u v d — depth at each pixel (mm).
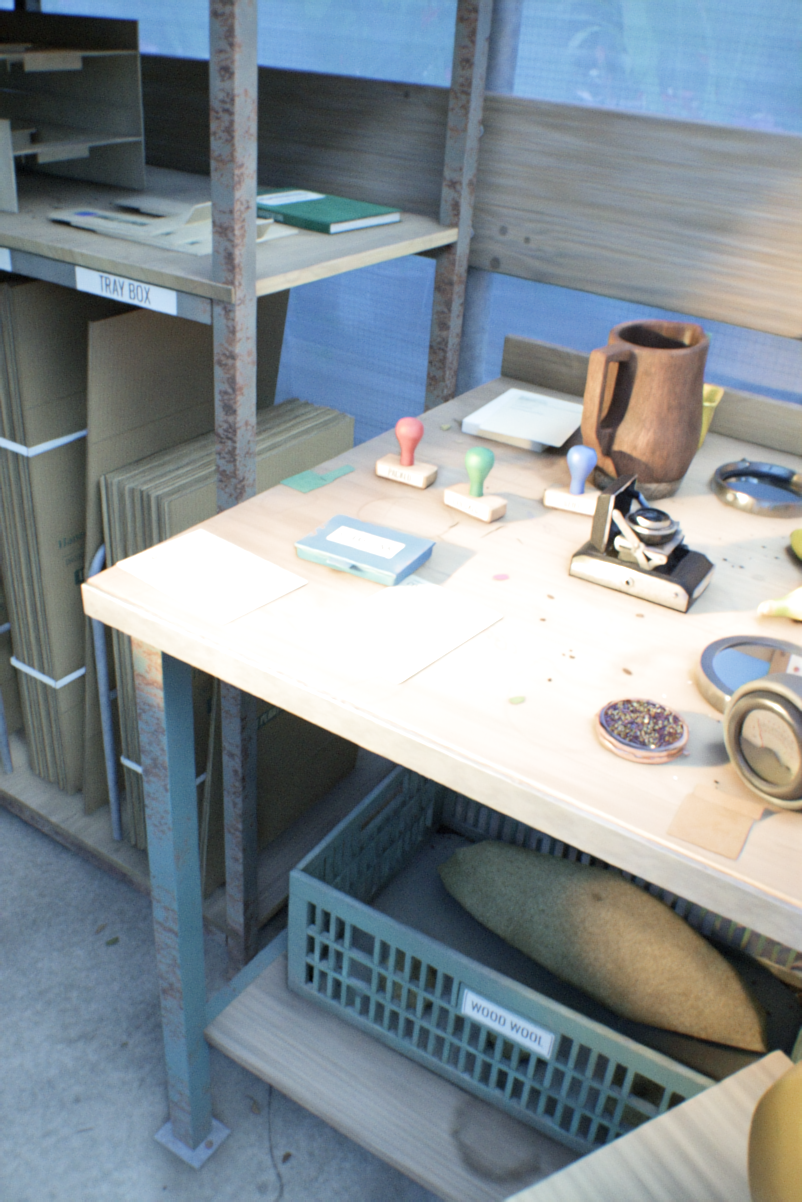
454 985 1198
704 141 1299
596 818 739
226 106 1031
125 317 1367
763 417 1348
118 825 1767
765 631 964
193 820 1147
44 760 1876
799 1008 1395
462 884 1487
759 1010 1313
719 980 1329
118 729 1787
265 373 1679
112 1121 1461
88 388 1377
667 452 1151
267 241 1313
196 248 1243
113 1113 1471
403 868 1579
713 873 698
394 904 1517
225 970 1700
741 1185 667
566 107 1378
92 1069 1529
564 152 1404
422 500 1159
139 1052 1559
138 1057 1552
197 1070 1352
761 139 1262
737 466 1263
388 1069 1293
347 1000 1330
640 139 1342
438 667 883
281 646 896
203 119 1712
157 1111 1479
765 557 1092
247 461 1234
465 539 1086
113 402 1420
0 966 1676
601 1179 666
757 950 1438
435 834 1646
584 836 748
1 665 1899
